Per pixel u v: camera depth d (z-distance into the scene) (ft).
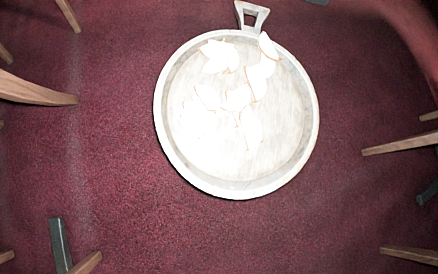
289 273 1.346
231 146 1.278
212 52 1.382
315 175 1.609
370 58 1.974
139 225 1.557
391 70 1.914
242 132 1.254
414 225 1.285
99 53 2.087
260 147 1.267
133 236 1.527
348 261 1.304
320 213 1.496
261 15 1.549
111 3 2.328
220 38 1.498
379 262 1.234
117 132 1.811
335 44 2.038
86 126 1.839
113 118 1.853
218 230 1.522
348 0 2.305
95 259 1.340
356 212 1.455
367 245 1.325
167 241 1.509
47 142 1.803
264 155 1.249
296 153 1.229
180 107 1.370
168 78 1.401
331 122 1.752
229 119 1.332
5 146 1.803
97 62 2.052
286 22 2.139
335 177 1.586
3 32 2.372
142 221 1.567
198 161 1.259
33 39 2.245
